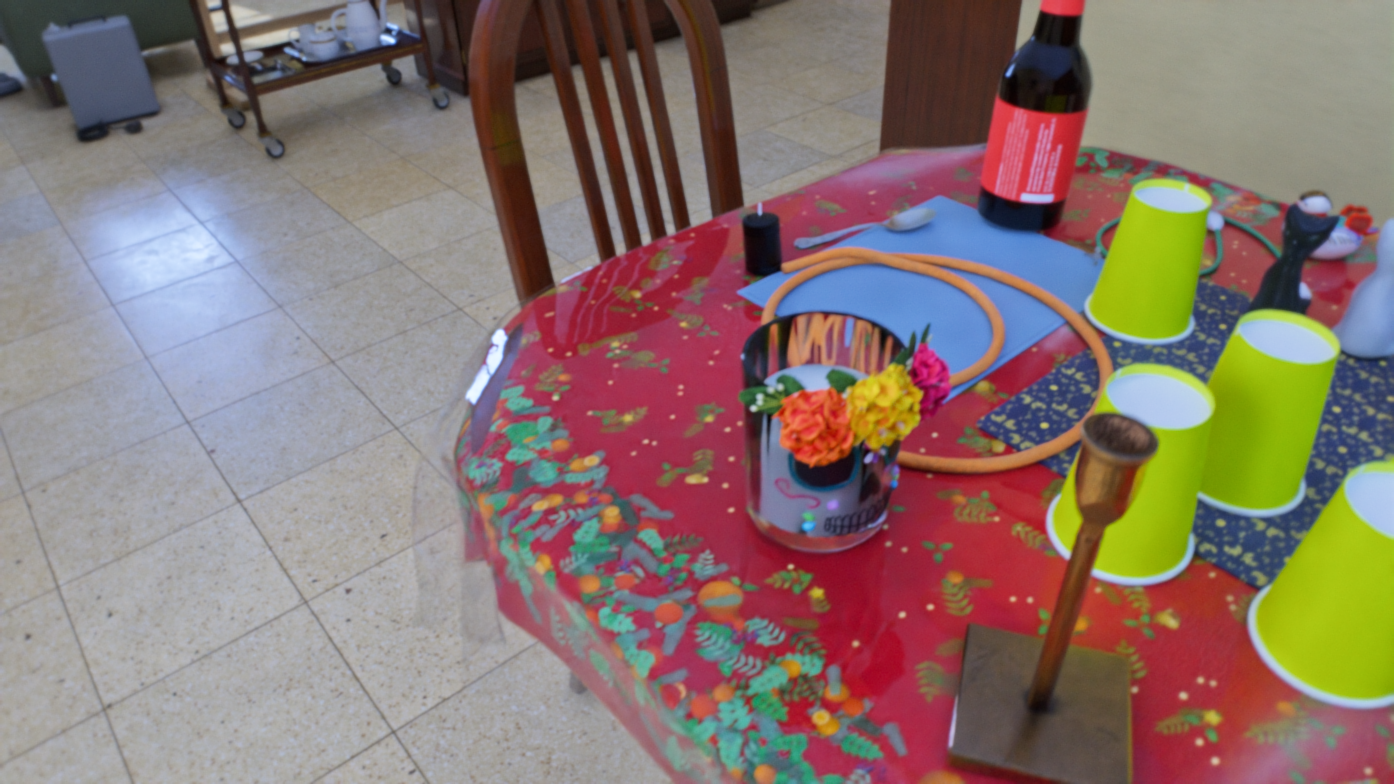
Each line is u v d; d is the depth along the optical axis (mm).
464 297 2381
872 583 586
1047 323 808
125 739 1383
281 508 1780
